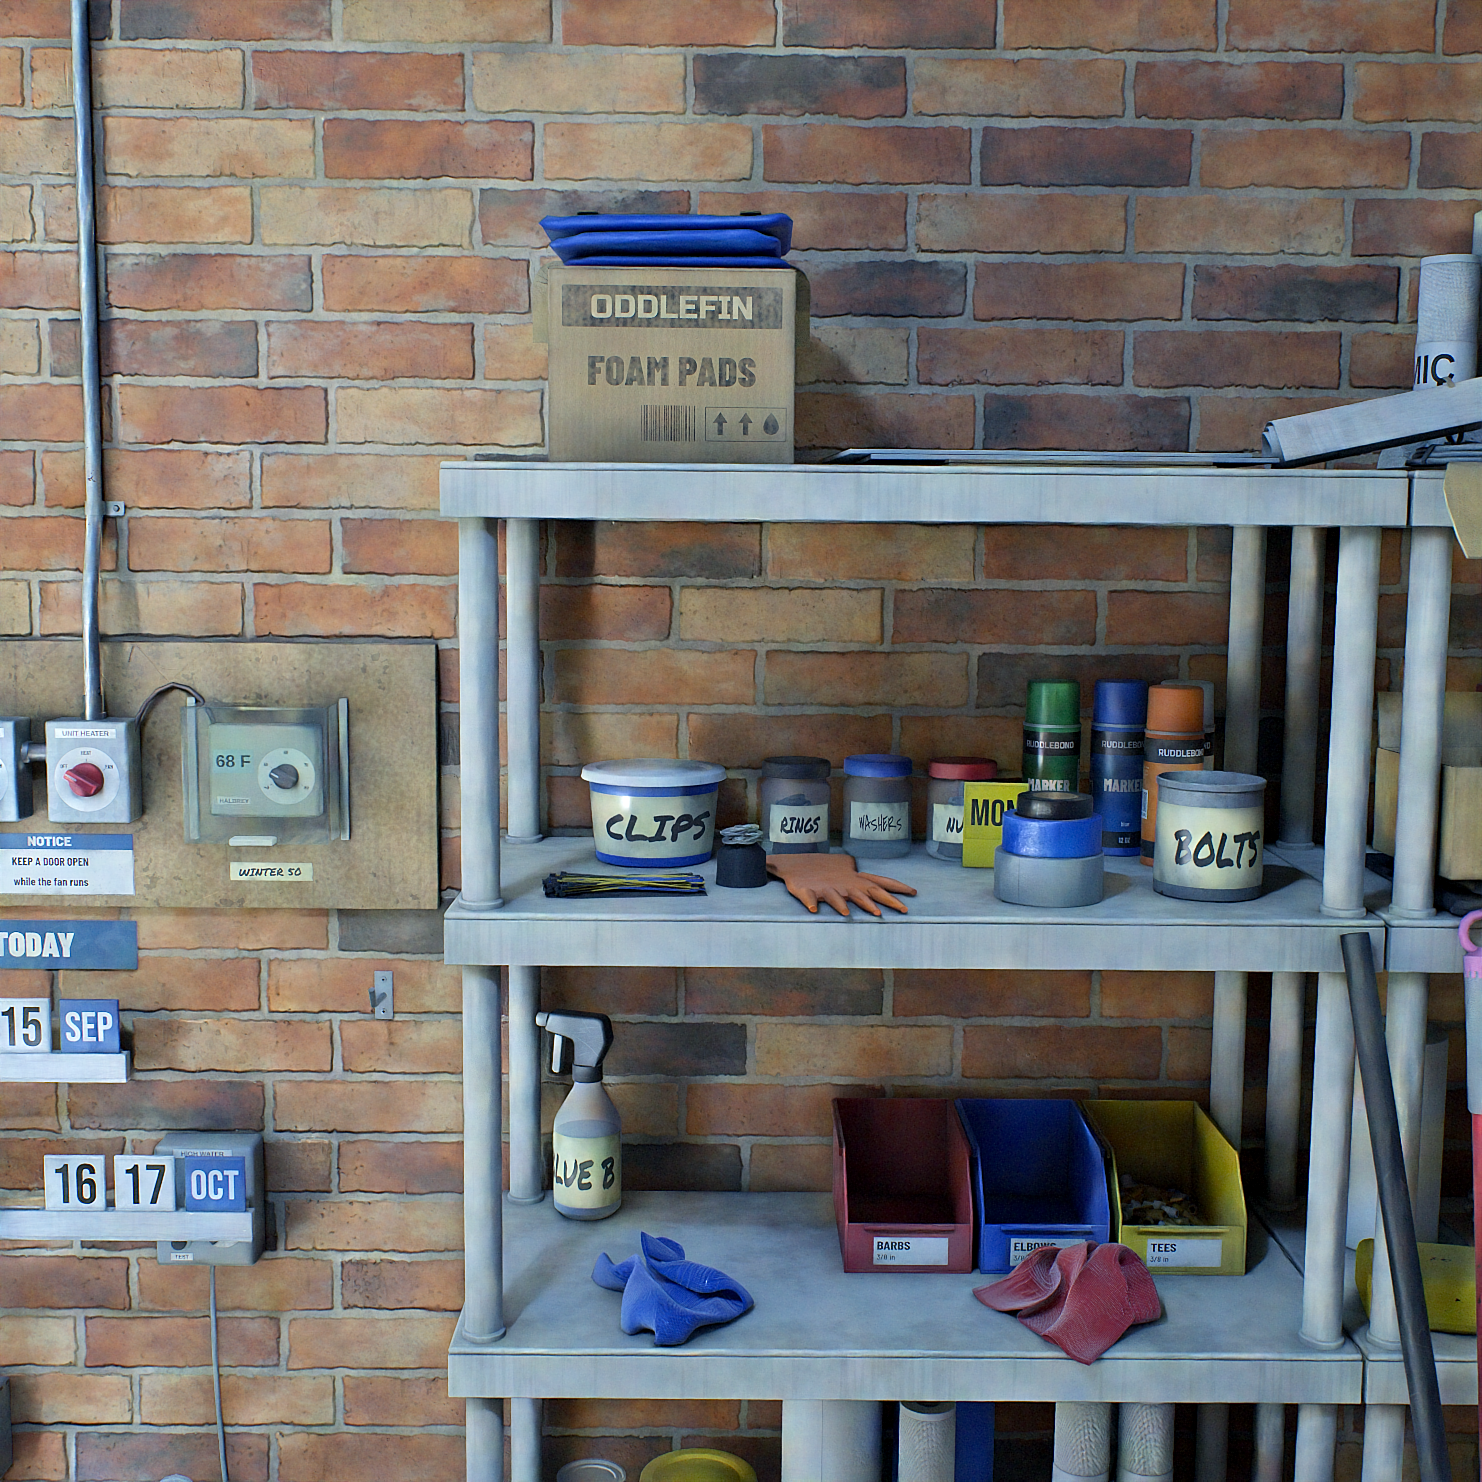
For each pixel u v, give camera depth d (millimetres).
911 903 1814
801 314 1908
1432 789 1756
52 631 2169
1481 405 1766
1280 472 1706
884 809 2051
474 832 1757
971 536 2160
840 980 2222
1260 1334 1852
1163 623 2173
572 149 2106
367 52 2092
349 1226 2256
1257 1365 1809
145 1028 2226
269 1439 2289
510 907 1777
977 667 2178
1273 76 2099
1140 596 2169
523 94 2098
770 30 2091
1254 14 2091
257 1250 2216
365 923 2212
